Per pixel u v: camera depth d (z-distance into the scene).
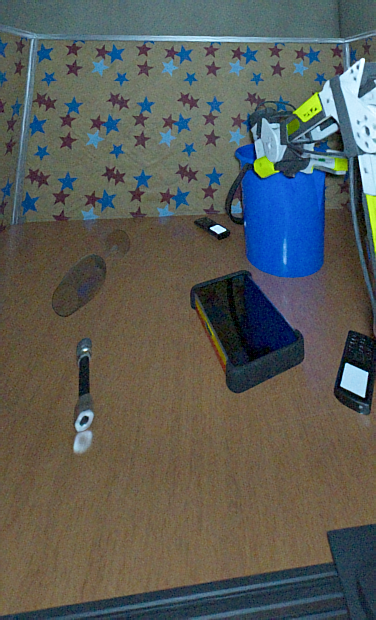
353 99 0.353
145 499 0.348
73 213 1.039
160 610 0.265
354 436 0.409
